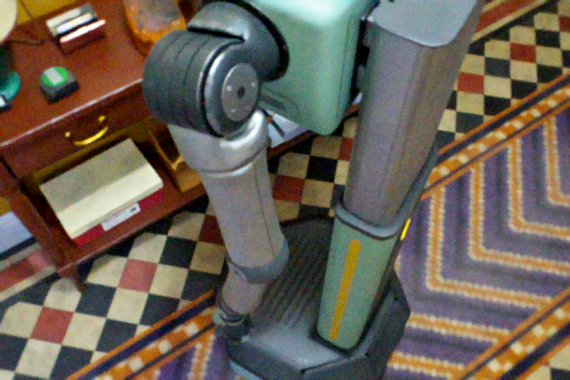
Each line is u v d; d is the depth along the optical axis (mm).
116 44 1396
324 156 2227
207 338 1855
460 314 1905
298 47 686
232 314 1241
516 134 2285
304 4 640
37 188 1909
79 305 1912
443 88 793
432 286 1954
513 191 2150
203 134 672
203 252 2015
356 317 1356
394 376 1800
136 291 1939
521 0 2688
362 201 973
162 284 1953
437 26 666
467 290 1948
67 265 1753
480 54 2510
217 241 2037
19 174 1362
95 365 1808
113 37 1408
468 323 1889
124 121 1438
